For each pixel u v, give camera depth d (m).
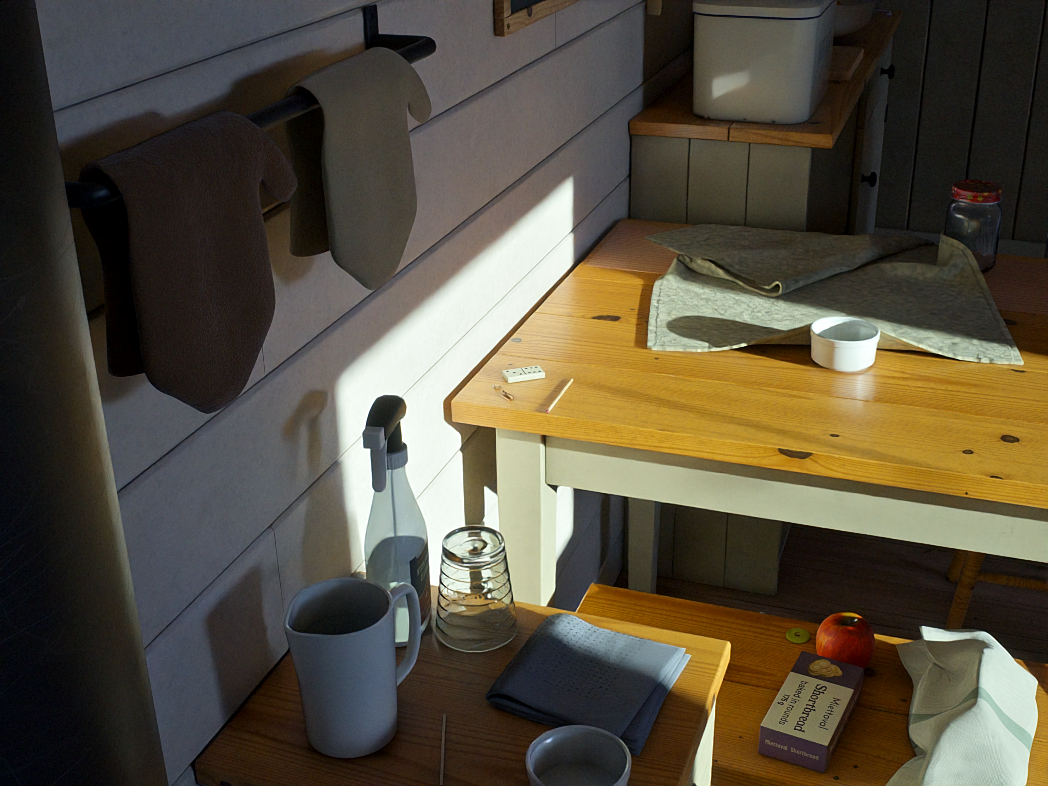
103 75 0.869
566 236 1.934
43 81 0.222
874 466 1.382
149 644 1.021
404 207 1.124
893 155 3.457
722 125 2.123
